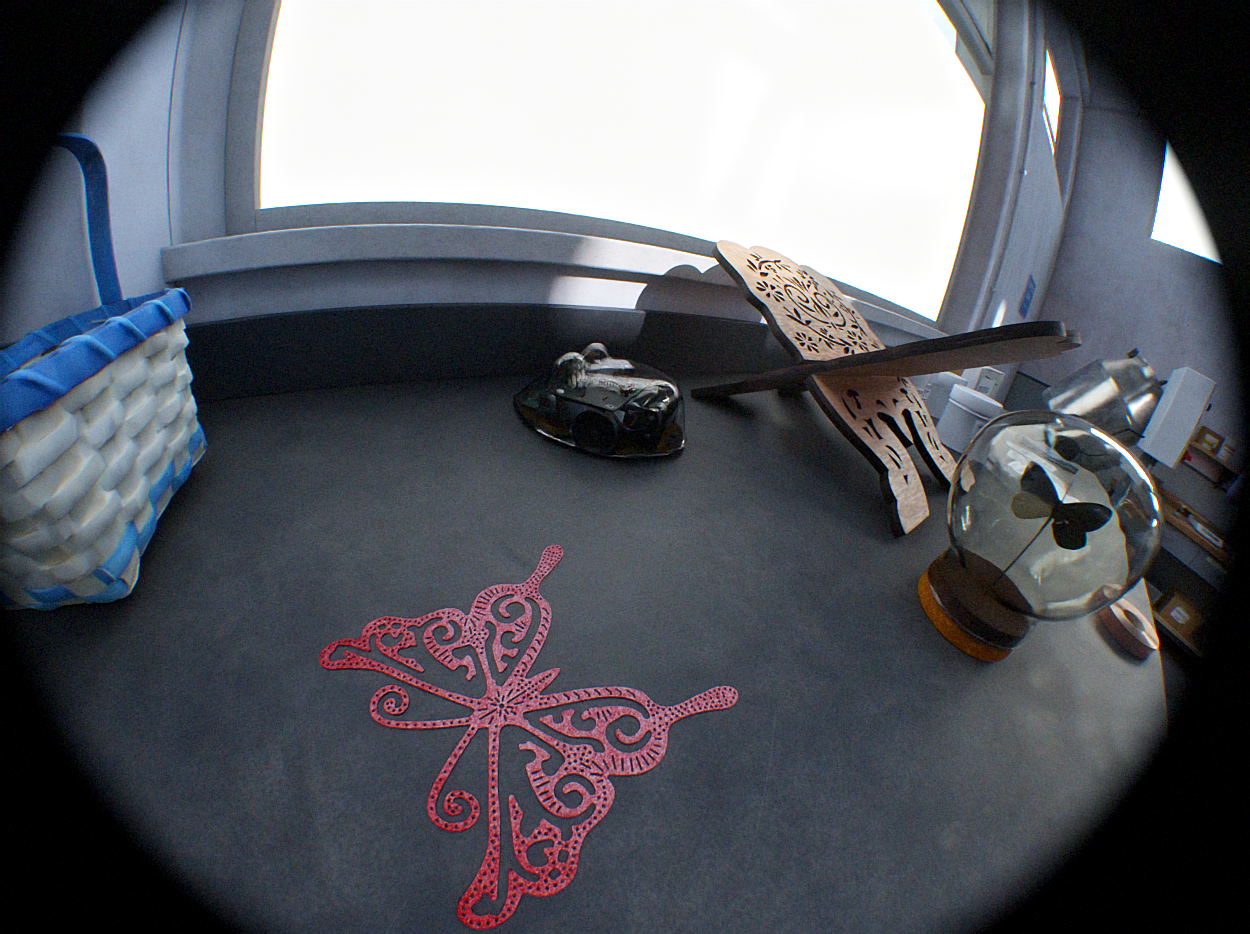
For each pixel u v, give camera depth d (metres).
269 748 0.071
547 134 0.396
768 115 0.484
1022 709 0.097
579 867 0.065
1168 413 0.426
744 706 0.118
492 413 0.311
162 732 0.056
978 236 0.891
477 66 0.311
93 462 0.071
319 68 0.234
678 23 0.349
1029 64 0.461
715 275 0.435
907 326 0.710
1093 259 1.199
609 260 0.372
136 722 0.052
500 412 0.314
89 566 0.065
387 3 0.217
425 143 0.344
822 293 0.388
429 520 0.187
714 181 0.522
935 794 0.075
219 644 0.094
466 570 0.163
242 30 0.151
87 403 0.066
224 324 0.234
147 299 0.126
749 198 0.562
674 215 0.530
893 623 0.155
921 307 1.003
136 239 0.139
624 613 0.155
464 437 0.269
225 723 0.071
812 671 0.132
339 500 0.186
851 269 0.761
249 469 0.190
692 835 0.075
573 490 0.231
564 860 0.066
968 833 0.057
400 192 0.364
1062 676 0.106
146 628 0.083
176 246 0.179
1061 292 1.474
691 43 0.374
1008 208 0.767
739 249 0.356
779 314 0.302
